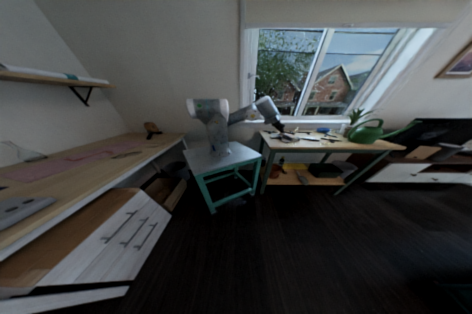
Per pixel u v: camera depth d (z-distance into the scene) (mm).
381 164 1099
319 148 711
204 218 945
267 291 582
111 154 670
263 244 774
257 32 774
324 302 551
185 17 663
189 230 857
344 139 847
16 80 545
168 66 822
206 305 542
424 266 672
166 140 919
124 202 547
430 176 1150
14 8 574
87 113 851
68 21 677
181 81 886
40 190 402
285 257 710
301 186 1303
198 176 577
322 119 1200
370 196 1168
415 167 1055
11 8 566
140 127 1171
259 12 627
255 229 865
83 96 829
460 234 834
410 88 908
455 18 658
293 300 556
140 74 856
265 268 663
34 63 631
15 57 577
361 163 1279
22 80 545
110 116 1003
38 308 324
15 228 282
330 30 765
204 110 521
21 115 594
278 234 832
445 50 753
